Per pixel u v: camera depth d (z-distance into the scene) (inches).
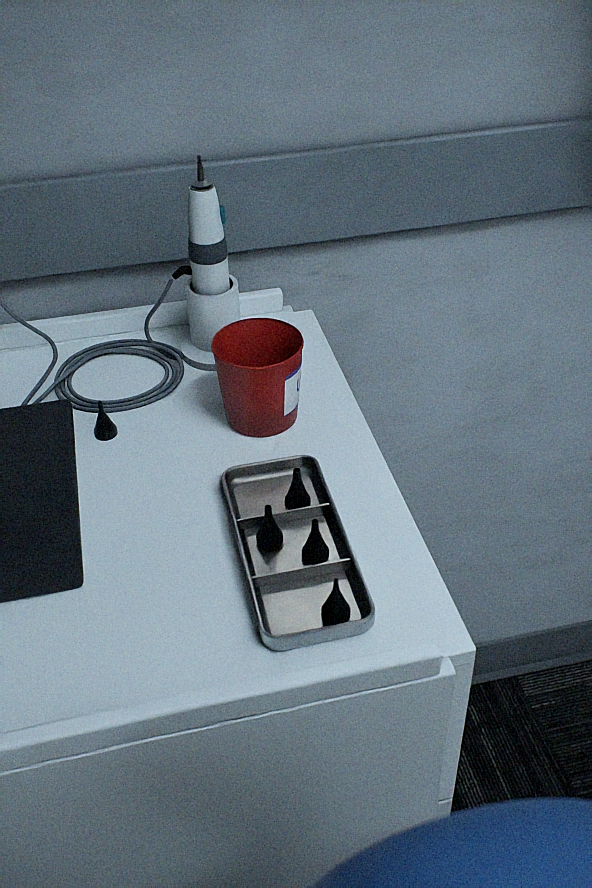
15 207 33.70
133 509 26.24
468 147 36.48
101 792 21.11
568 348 45.02
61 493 26.07
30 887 22.93
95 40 31.26
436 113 35.77
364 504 26.18
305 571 23.66
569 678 61.45
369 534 25.21
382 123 35.50
